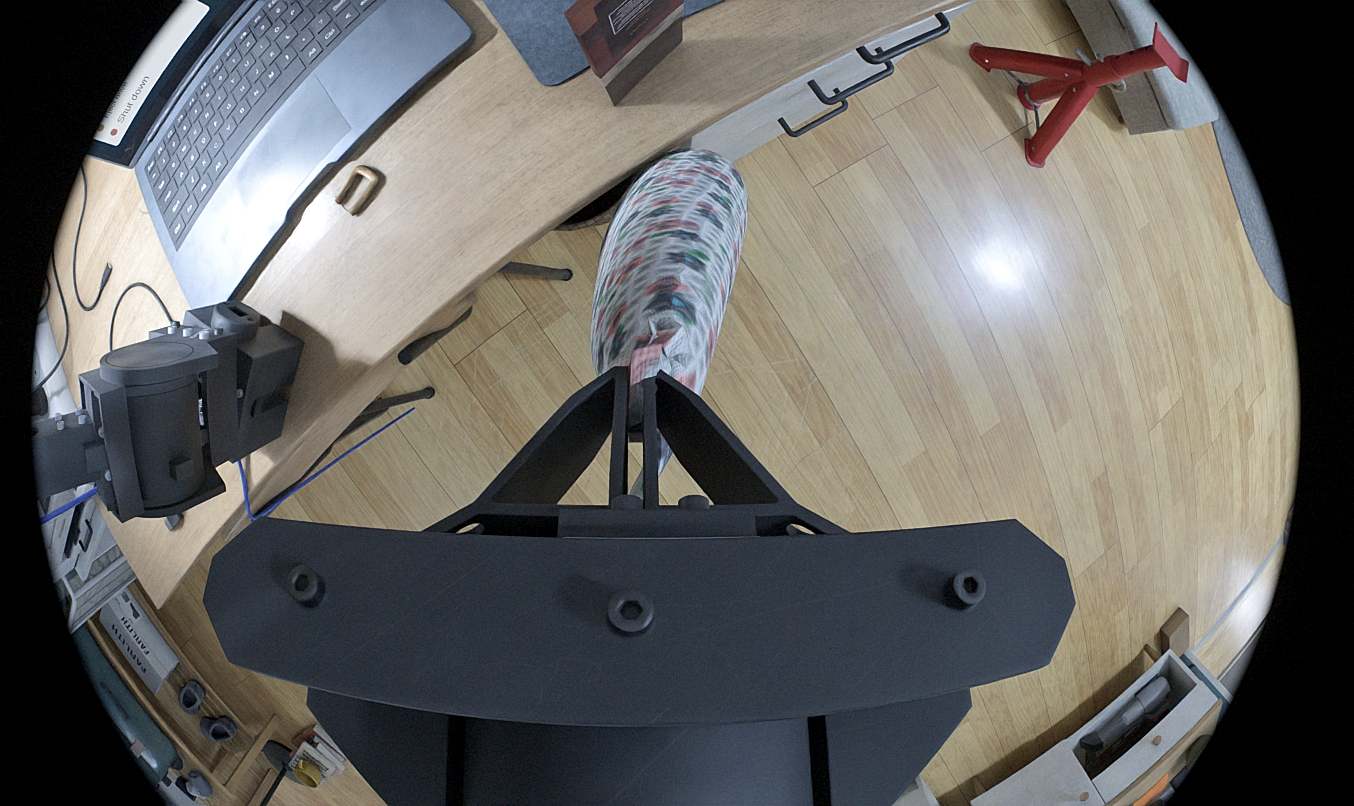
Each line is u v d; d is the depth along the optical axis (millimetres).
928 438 1153
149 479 209
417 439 1166
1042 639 55
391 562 59
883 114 984
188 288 344
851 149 1007
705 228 234
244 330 311
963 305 1080
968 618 57
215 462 287
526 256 1070
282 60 297
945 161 1004
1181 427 1139
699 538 63
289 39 292
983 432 1149
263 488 466
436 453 1174
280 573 57
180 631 1377
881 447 1159
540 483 116
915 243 1051
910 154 1004
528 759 63
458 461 1177
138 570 438
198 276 341
